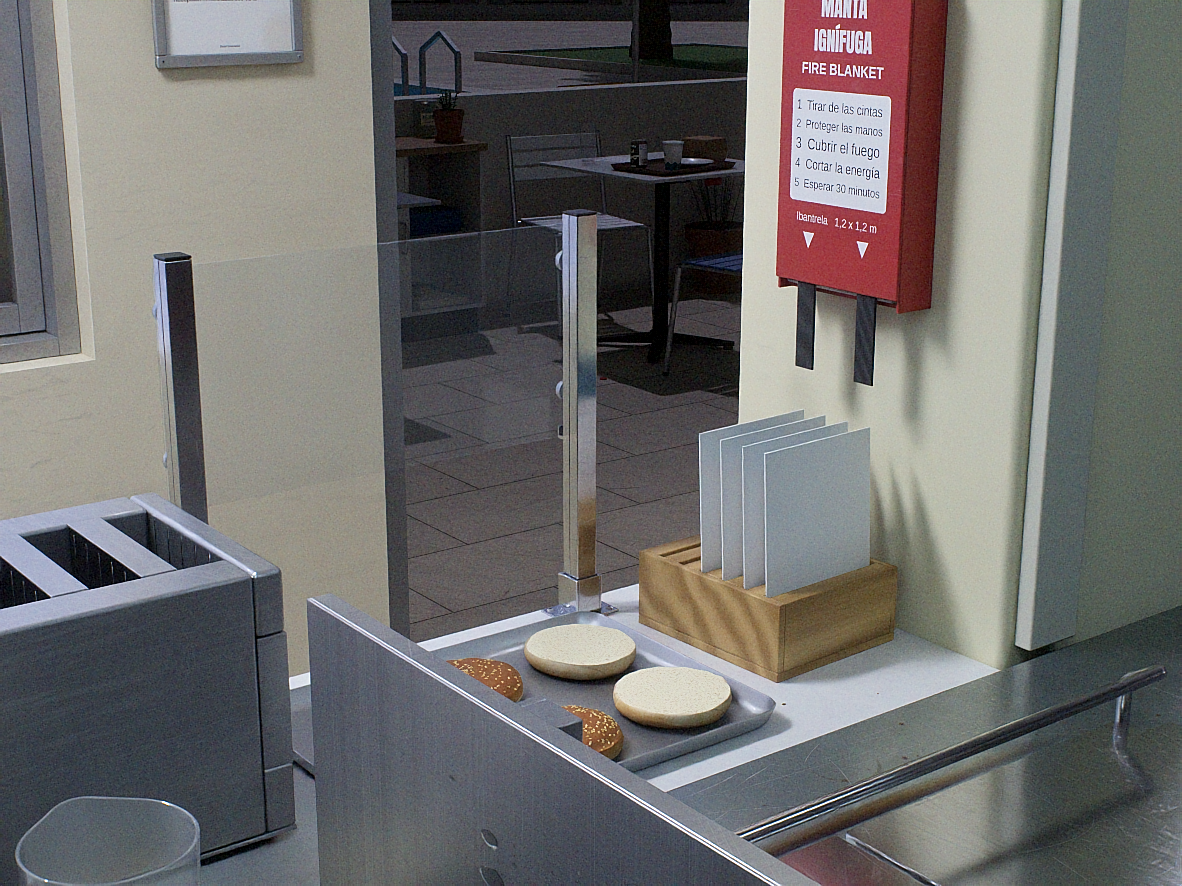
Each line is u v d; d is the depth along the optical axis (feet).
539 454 18.097
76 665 3.958
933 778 4.622
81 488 8.766
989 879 4.069
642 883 2.452
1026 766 4.633
